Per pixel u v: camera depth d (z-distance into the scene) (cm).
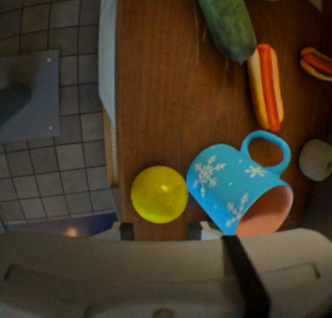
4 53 77.4
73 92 101.0
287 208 25.3
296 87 33.1
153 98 25.6
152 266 9.1
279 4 25.2
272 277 7.9
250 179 23.2
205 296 5.7
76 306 5.8
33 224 121.0
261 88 26.8
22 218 116.4
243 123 31.8
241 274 7.2
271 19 26.0
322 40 31.1
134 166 28.5
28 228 120.6
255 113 29.9
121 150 27.0
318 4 27.0
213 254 10.0
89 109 107.7
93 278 8.0
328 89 36.9
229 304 5.8
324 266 7.4
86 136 112.9
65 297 6.6
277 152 37.5
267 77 26.1
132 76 23.7
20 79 86.1
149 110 26.1
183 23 22.8
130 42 21.9
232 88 28.7
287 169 40.9
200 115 28.8
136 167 28.6
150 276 8.4
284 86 31.9
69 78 97.2
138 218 32.2
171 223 35.0
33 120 97.3
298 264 8.2
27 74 86.6
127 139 26.6
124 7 19.8
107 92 55.8
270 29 26.7
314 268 7.7
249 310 5.1
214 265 9.1
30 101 91.7
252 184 22.5
